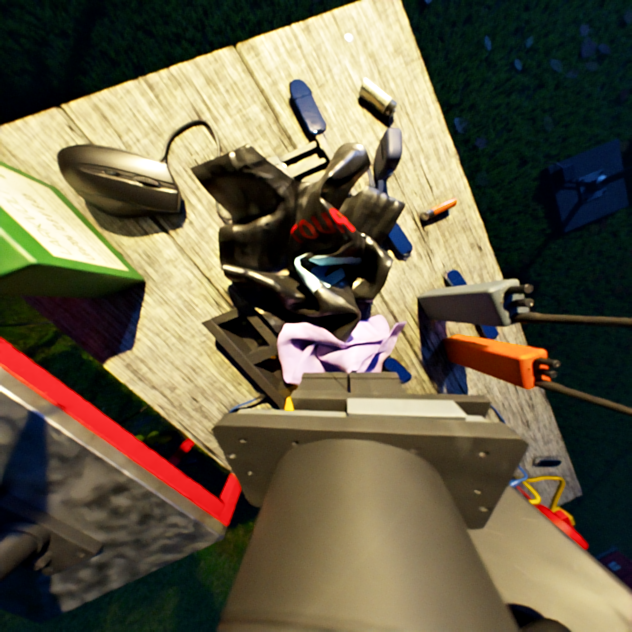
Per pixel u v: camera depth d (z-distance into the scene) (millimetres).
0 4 626
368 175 219
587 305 1229
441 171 230
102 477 219
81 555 229
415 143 220
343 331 185
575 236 1099
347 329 183
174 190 183
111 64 692
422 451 53
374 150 215
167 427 1036
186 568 1246
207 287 224
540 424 355
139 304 219
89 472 216
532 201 1013
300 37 185
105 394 928
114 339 223
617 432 1559
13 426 194
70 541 221
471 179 958
